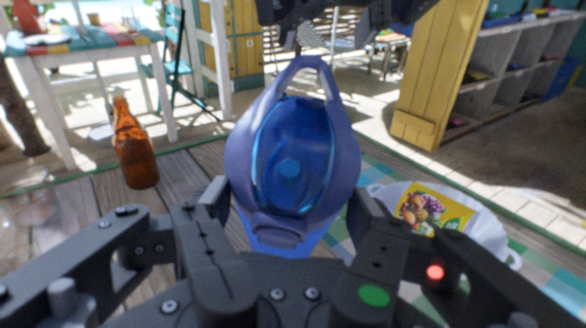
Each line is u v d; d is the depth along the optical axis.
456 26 1.757
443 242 0.101
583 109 2.895
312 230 0.159
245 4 2.793
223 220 0.143
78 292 0.080
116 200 0.587
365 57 4.437
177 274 0.106
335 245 0.497
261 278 0.078
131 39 1.807
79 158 2.098
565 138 2.404
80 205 0.574
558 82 2.975
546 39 2.360
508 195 1.802
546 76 2.863
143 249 0.106
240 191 0.146
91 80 2.564
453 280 0.105
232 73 3.044
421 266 0.107
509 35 2.096
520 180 1.928
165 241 0.107
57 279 0.071
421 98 2.075
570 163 2.100
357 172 0.150
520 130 2.514
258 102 0.161
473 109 2.441
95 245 0.085
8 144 2.209
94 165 2.029
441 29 1.829
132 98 3.042
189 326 0.062
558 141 2.362
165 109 2.126
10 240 0.502
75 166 1.976
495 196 1.793
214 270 0.066
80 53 1.724
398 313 0.070
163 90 2.058
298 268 0.083
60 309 0.069
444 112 2.021
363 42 0.272
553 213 1.673
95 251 0.083
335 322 0.059
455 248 0.097
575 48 3.299
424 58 1.970
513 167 2.052
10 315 0.061
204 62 2.834
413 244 0.108
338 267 0.085
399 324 0.066
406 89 2.145
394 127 2.330
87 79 2.545
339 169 0.146
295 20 0.230
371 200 0.134
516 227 0.537
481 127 2.525
